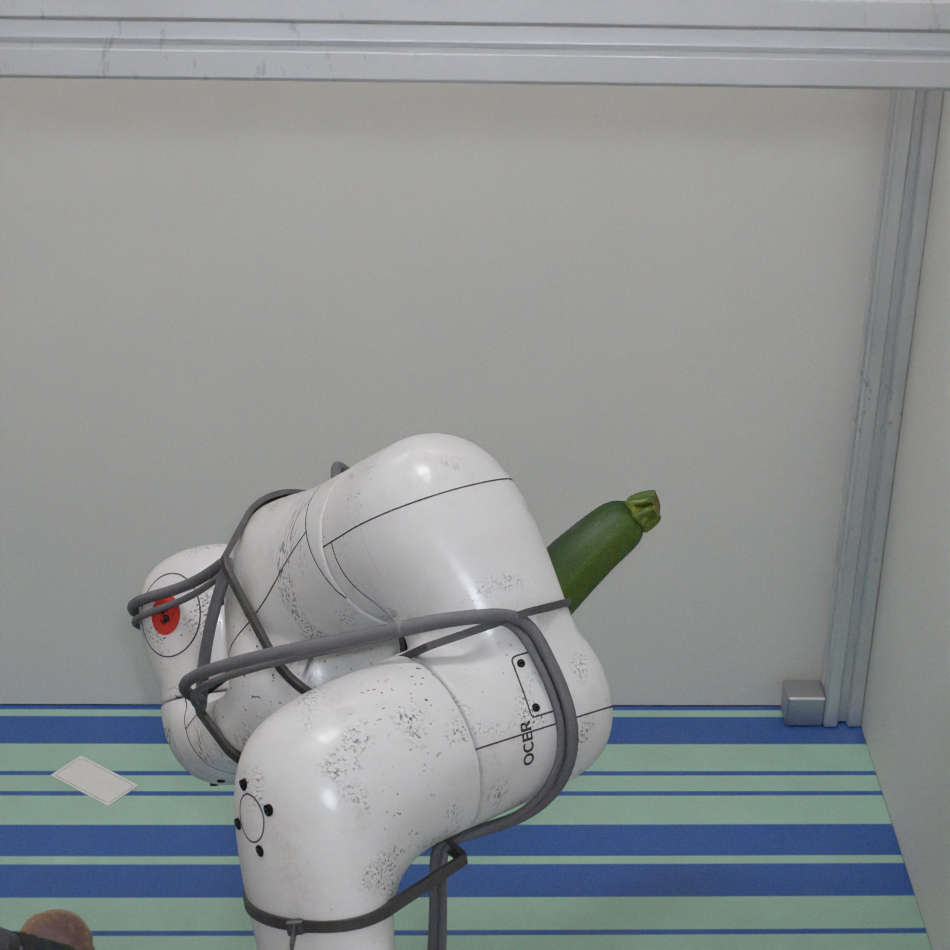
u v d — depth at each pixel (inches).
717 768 67.88
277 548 41.00
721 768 67.88
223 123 61.00
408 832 36.01
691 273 63.62
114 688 69.65
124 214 62.16
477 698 36.86
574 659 38.01
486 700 36.91
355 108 60.93
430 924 39.28
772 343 64.77
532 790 37.79
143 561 67.50
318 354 64.42
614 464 66.49
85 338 63.92
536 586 37.98
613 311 64.10
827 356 65.03
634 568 68.23
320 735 35.69
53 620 68.38
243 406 65.13
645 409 65.65
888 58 27.53
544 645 37.35
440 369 64.79
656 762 68.07
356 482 38.72
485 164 61.84
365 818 35.42
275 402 65.11
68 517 66.69
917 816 62.63
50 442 65.47
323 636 37.48
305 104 60.83
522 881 62.98
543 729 37.35
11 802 65.49
